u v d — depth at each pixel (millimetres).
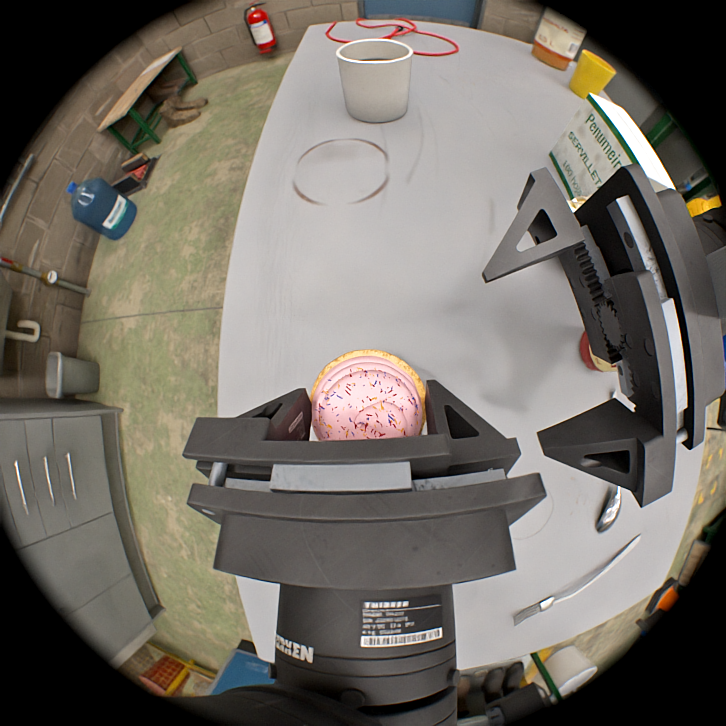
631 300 61
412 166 248
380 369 134
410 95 261
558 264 229
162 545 960
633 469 65
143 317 1063
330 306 239
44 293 801
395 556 56
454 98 257
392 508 63
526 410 220
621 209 55
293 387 235
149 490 989
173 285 1063
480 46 273
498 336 228
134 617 661
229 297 247
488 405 223
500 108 252
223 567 55
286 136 264
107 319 1085
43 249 733
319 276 243
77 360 906
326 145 258
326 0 749
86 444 765
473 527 59
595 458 83
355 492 71
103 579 605
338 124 261
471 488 64
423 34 283
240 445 81
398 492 71
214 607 914
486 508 60
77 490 655
